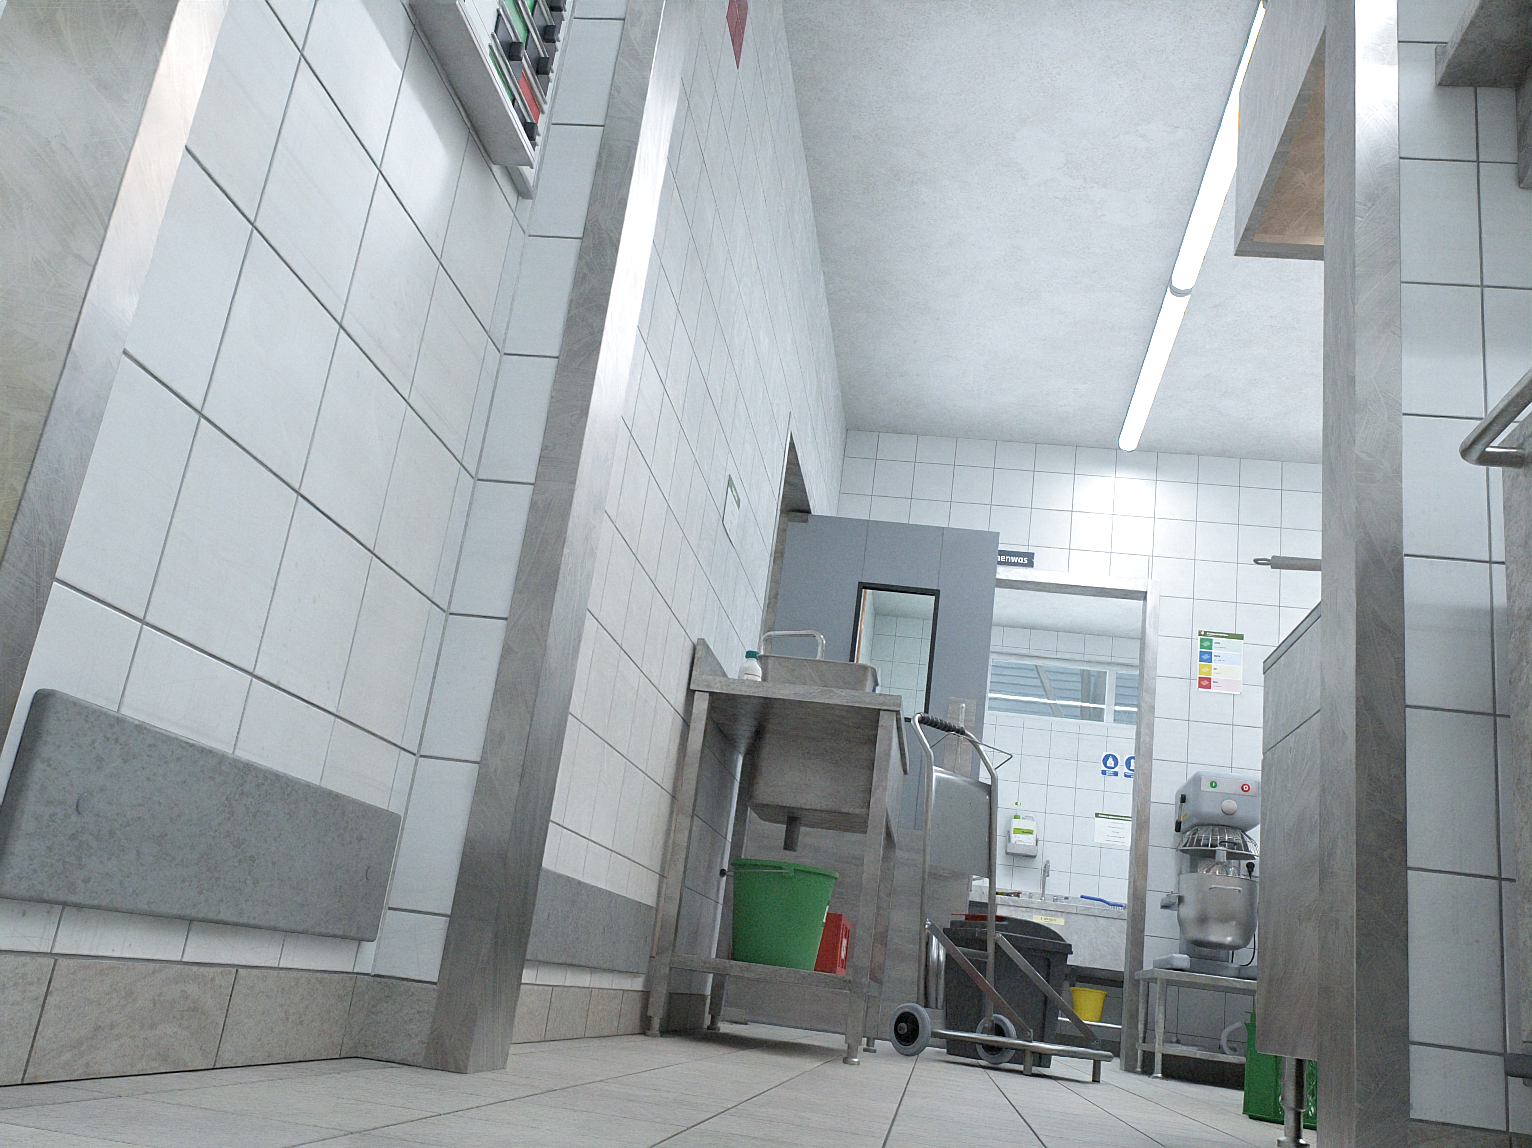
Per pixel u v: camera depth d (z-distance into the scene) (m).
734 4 3.351
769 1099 1.889
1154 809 6.180
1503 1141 1.509
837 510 6.808
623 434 2.679
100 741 1.102
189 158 1.185
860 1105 2.002
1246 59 3.885
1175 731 6.279
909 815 5.319
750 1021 5.127
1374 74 1.950
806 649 5.559
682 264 3.048
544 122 2.018
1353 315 1.844
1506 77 1.900
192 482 1.232
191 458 1.228
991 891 4.616
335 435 1.495
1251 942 5.956
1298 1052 2.166
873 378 6.335
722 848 4.276
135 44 1.131
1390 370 1.807
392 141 1.570
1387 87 1.941
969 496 6.754
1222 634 6.391
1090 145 4.457
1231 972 5.722
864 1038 5.472
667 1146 1.228
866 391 6.480
